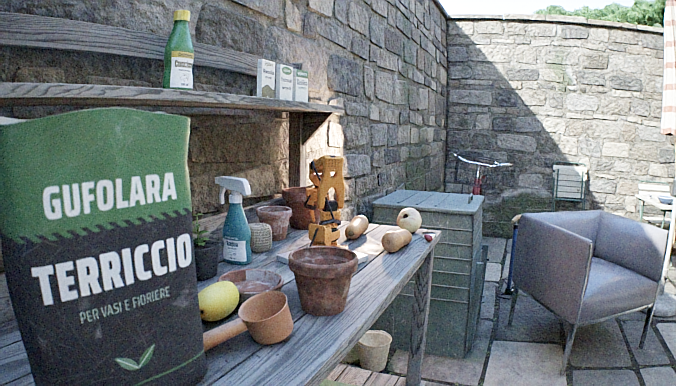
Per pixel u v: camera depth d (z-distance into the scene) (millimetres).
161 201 448
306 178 1737
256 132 1393
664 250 1782
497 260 3806
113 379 384
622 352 1880
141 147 421
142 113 418
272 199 1522
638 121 3828
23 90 460
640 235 1935
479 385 1802
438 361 2067
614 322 2271
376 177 2542
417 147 3529
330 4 1815
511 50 4369
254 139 1384
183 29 852
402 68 2948
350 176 2161
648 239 1874
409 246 1236
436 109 4176
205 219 1123
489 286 3145
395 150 2899
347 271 739
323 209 1140
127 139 403
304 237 1323
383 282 938
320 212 1135
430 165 4058
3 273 567
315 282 734
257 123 1397
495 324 2472
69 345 341
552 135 4296
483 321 2527
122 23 830
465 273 2061
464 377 1890
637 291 1787
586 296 1754
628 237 2006
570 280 1808
